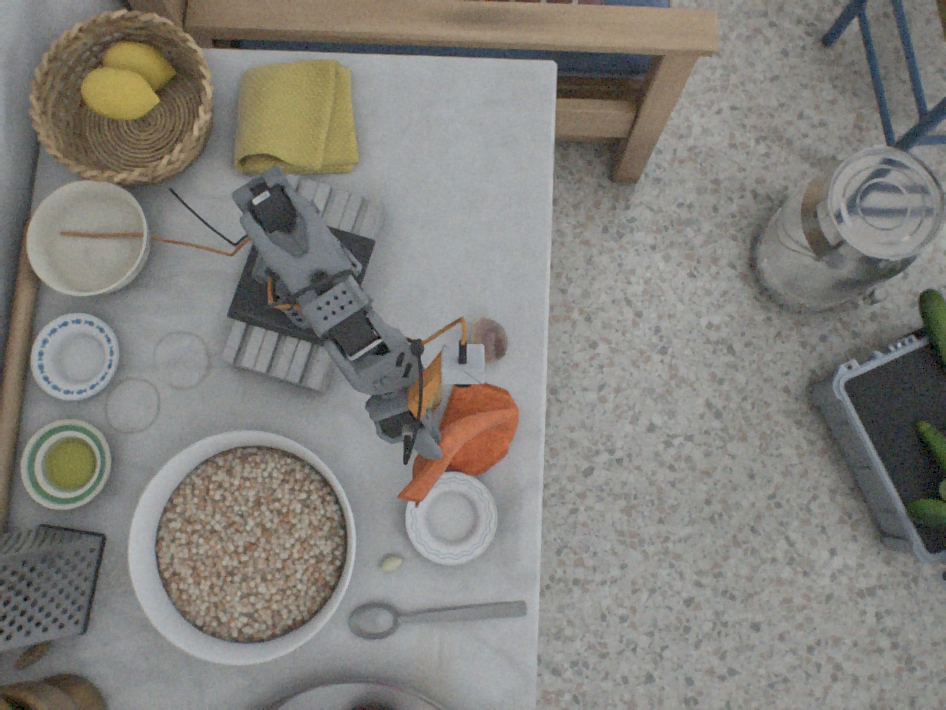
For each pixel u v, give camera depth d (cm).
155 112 101.7
